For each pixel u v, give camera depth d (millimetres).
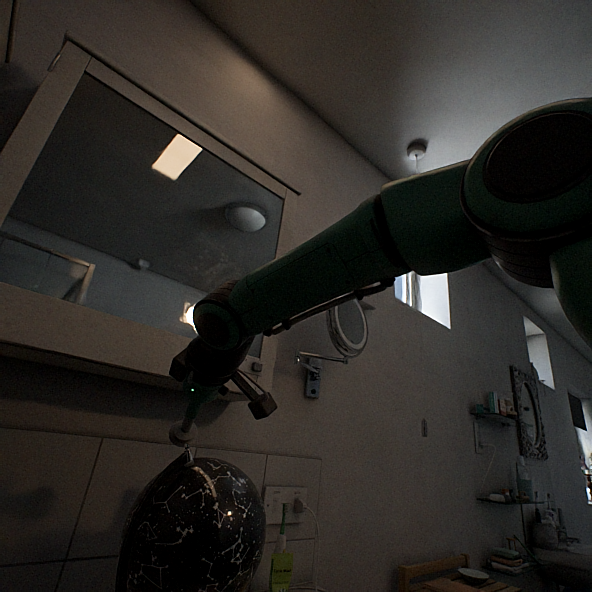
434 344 1710
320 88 1380
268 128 1264
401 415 1400
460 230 232
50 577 605
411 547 1261
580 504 2682
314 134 1445
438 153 1608
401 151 1621
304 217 1282
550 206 180
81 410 697
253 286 351
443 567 1275
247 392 441
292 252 331
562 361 3299
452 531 1455
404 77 1304
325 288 318
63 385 687
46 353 565
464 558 1378
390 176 1773
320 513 1027
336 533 1050
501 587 1239
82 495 660
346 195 1497
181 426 557
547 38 1138
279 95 1351
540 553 1836
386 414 1338
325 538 1019
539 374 3045
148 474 743
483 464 1772
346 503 1103
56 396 675
